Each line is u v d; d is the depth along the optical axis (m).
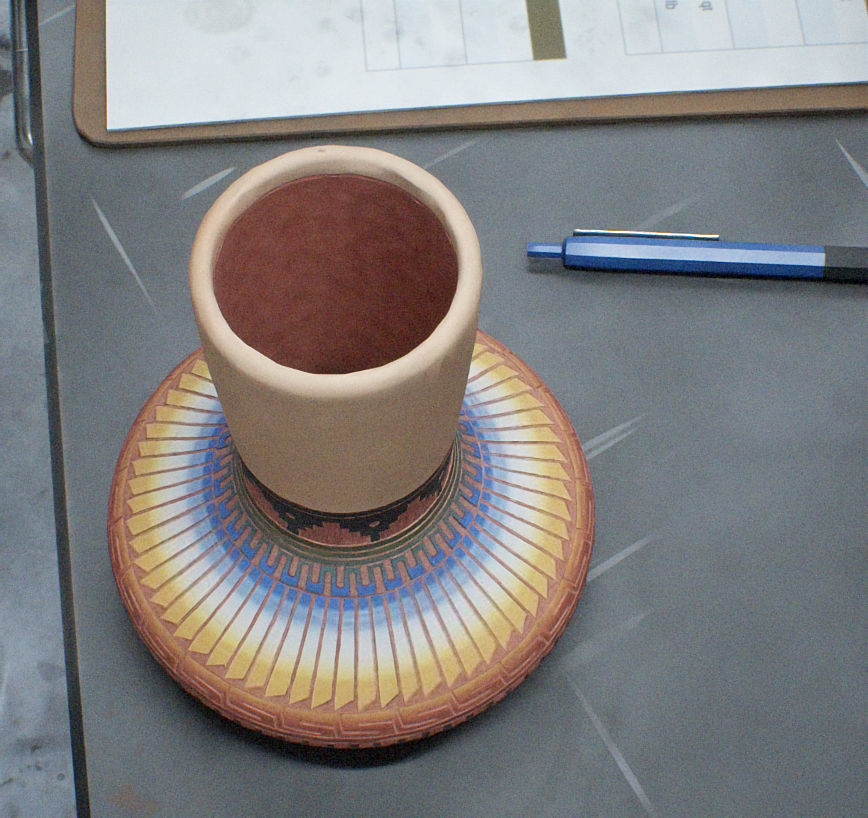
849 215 0.699
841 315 0.684
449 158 0.708
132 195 0.701
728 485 0.658
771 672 0.632
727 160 0.708
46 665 1.595
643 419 0.667
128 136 0.707
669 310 0.684
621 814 0.614
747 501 0.656
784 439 0.665
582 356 0.677
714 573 0.646
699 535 0.651
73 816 1.545
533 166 0.706
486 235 0.695
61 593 0.646
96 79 0.716
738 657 0.634
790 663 0.634
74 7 0.733
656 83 0.715
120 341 0.678
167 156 0.707
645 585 0.644
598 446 0.663
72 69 0.722
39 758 1.564
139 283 0.687
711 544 0.650
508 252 0.692
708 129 0.713
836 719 0.626
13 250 1.746
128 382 0.672
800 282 0.689
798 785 0.618
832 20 0.727
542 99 0.712
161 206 0.699
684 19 0.726
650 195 0.702
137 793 0.616
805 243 0.695
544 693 0.629
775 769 0.620
